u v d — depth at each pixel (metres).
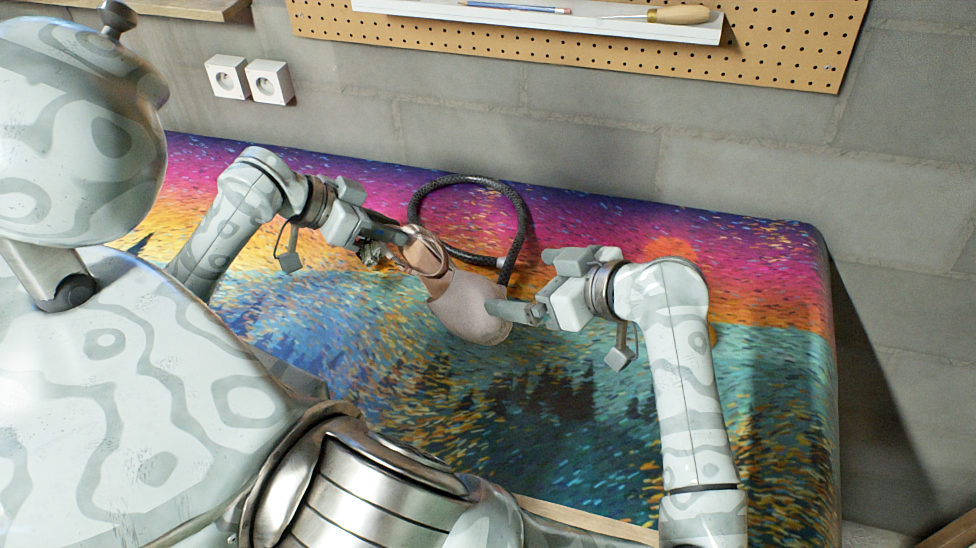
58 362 0.419
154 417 0.394
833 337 1.109
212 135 1.519
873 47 0.999
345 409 0.474
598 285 0.735
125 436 0.384
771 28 1.000
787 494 0.849
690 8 0.955
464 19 1.028
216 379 0.418
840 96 1.060
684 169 1.226
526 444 0.918
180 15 1.222
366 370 1.019
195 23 1.329
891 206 1.157
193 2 1.227
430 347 1.048
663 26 0.948
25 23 0.389
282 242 1.240
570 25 0.986
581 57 1.117
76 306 0.459
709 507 0.595
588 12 1.019
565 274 0.775
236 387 0.419
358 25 1.199
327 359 1.037
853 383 1.451
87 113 0.365
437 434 0.934
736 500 0.604
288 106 1.399
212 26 1.321
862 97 1.051
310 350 1.052
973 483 1.546
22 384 0.405
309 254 1.214
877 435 1.534
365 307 1.114
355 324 1.087
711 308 1.086
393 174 1.383
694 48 1.053
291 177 0.834
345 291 1.143
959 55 0.973
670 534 0.614
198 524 0.390
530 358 1.025
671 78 1.121
